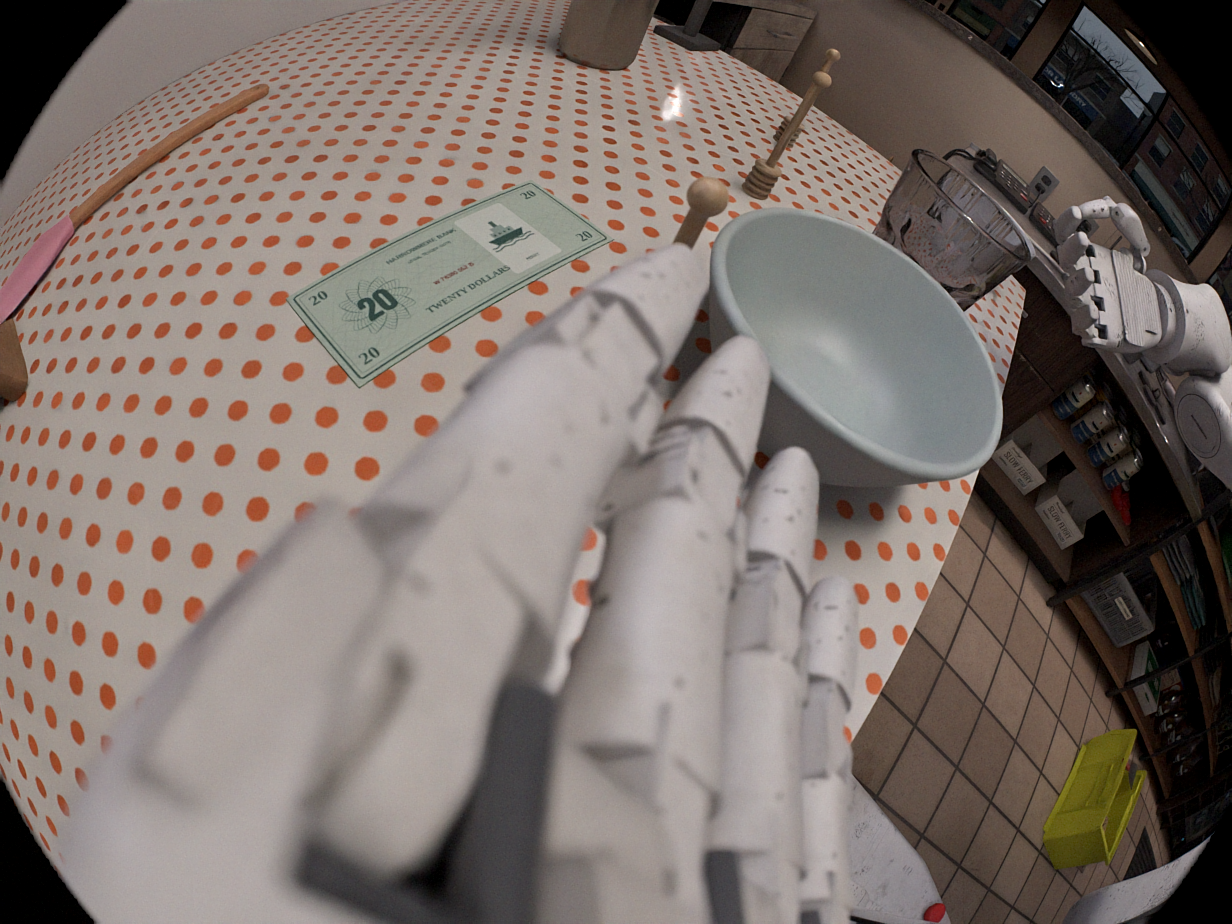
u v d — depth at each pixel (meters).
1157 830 1.167
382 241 0.243
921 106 1.281
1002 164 1.127
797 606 0.077
